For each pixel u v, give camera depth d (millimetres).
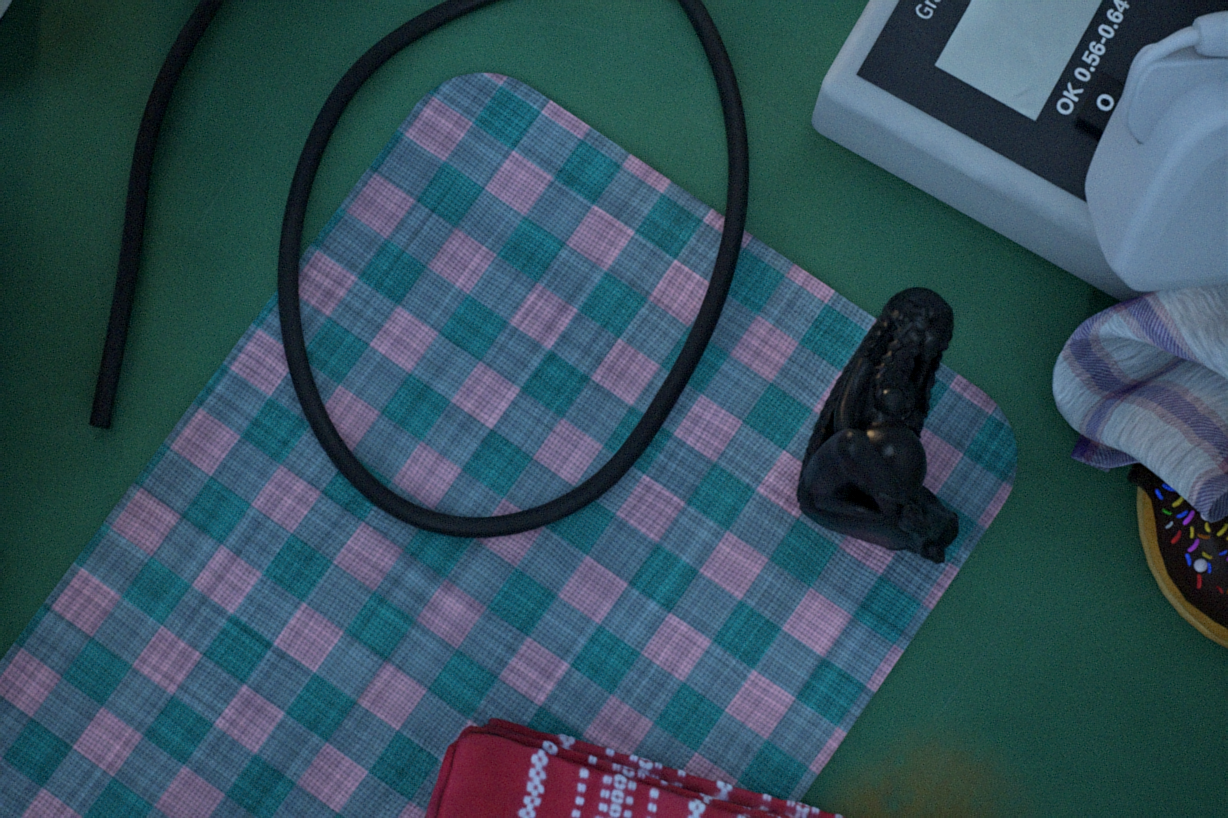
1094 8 1012
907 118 1004
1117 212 844
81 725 1005
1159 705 1007
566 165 1051
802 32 1064
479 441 1028
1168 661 1011
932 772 1002
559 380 1033
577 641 1012
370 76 1060
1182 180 819
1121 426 992
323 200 1050
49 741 1004
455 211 1047
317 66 1061
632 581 1016
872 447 970
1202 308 986
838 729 1004
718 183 1051
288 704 1007
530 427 1029
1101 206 855
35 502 1025
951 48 1009
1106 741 1004
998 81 1006
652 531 1020
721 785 991
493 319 1038
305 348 1032
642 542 1020
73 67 1062
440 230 1045
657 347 1035
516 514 1016
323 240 1045
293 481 1025
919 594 1015
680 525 1021
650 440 1023
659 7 1066
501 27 1065
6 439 1030
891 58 1008
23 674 1009
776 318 1038
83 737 1004
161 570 1018
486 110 1056
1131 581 1017
